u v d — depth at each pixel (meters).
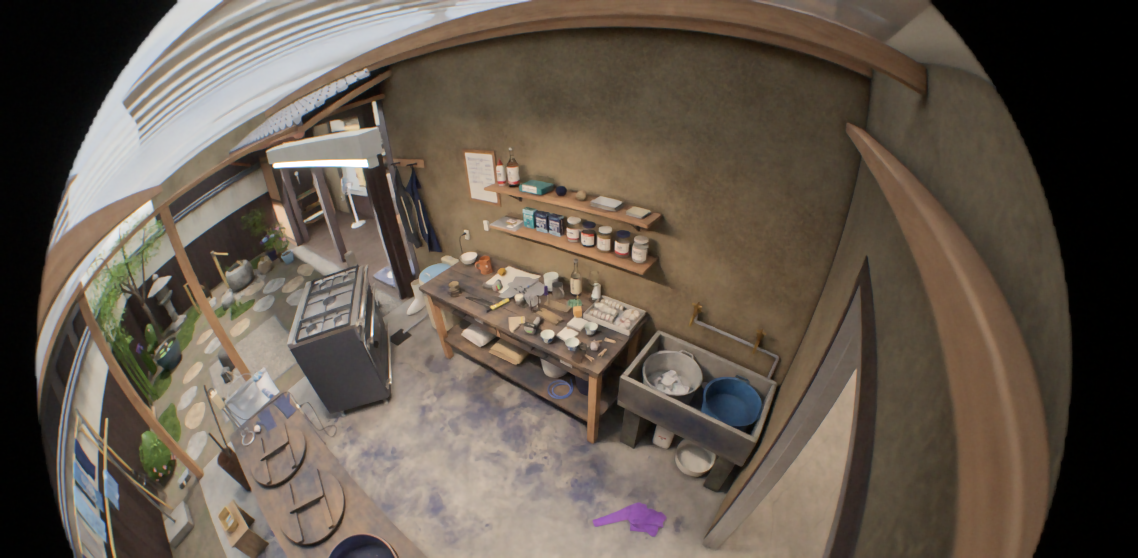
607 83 1.728
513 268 3.089
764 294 1.950
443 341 3.374
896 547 0.223
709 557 2.107
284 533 1.624
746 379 2.285
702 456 2.656
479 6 0.669
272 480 1.865
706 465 2.599
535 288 2.843
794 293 1.817
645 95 1.659
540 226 2.565
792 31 0.404
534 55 1.828
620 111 1.806
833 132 1.175
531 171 2.452
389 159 3.319
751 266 1.908
